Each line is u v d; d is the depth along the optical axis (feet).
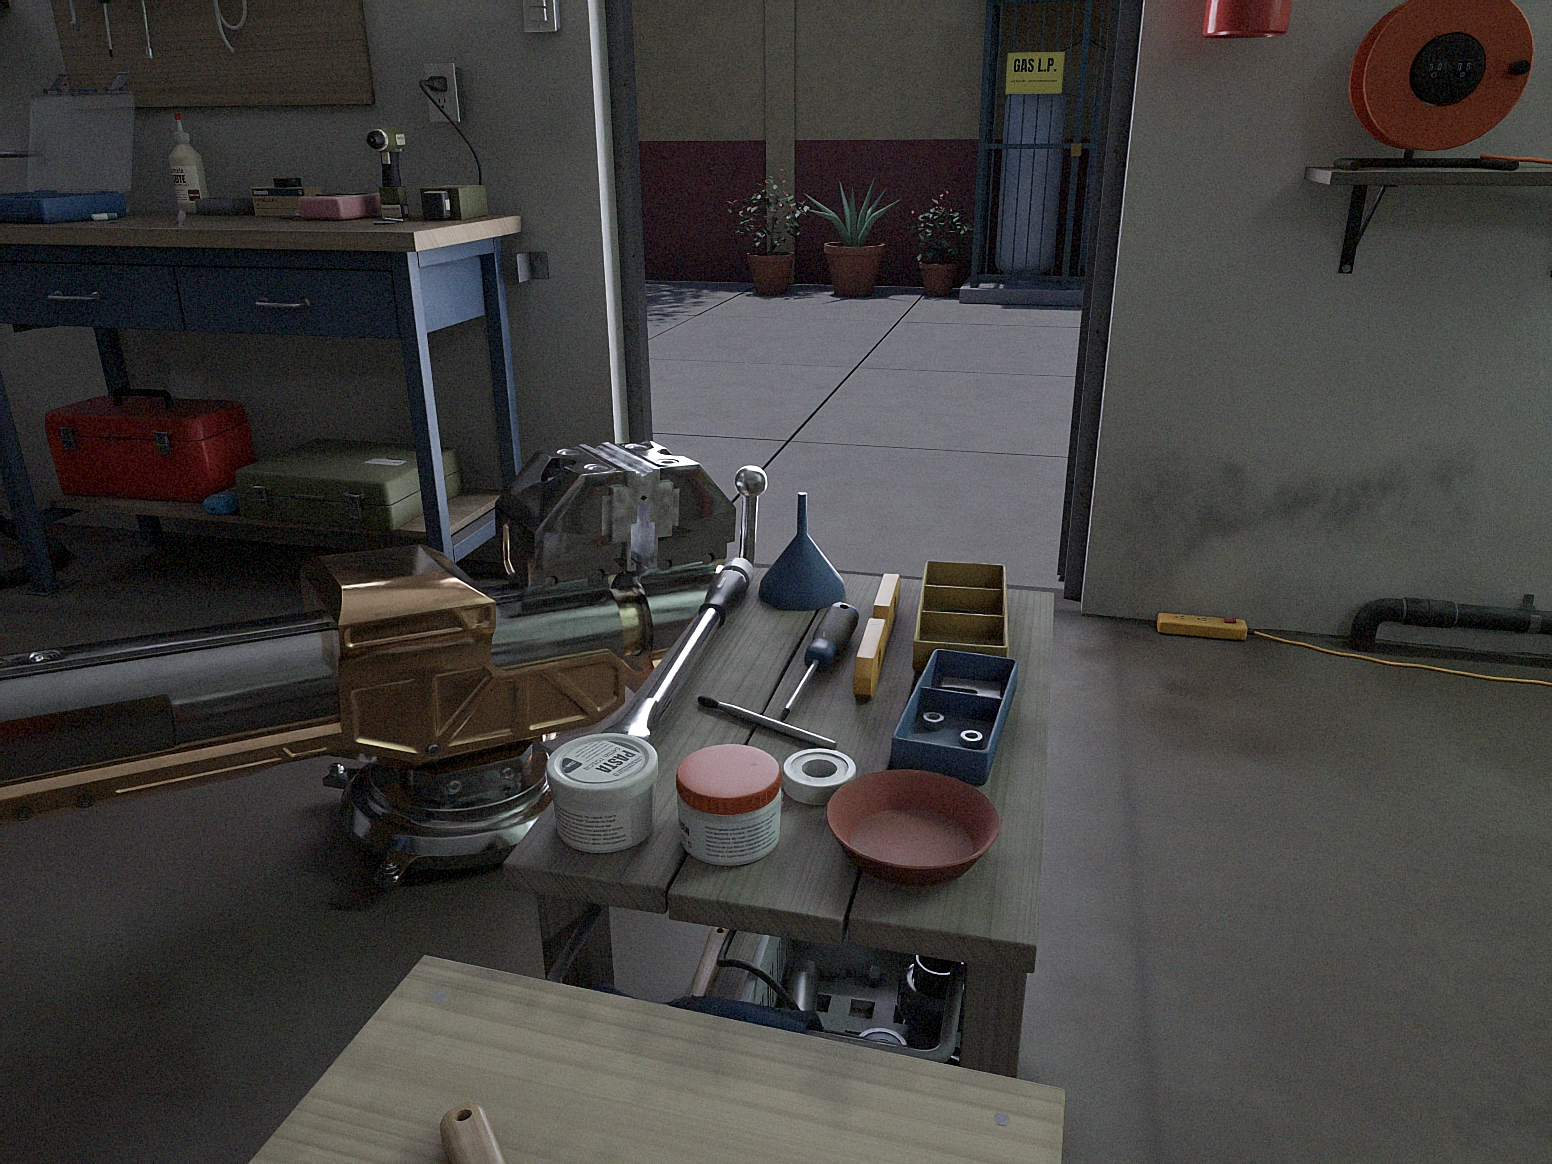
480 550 9.410
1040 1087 1.919
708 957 4.059
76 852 5.670
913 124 24.294
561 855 2.543
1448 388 7.177
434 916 5.187
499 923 5.138
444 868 5.377
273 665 4.955
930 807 2.680
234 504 8.429
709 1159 1.790
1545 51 6.424
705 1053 1.995
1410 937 5.003
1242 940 4.993
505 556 5.795
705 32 24.649
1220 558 7.925
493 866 5.536
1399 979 4.758
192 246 7.282
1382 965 4.838
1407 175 6.132
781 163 25.177
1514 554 7.441
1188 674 7.415
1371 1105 4.148
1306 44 6.693
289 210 8.263
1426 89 6.090
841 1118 1.862
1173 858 5.555
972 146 24.159
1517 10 5.892
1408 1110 4.126
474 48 7.905
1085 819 5.873
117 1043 4.477
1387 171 6.152
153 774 4.740
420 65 8.043
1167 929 5.065
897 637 3.617
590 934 2.696
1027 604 3.859
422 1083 1.937
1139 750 6.518
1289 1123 4.076
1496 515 7.381
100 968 4.880
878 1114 1.869
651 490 5.624
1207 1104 4.158
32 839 5.777
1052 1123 1.850
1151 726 6.777
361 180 8.471
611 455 5.904
